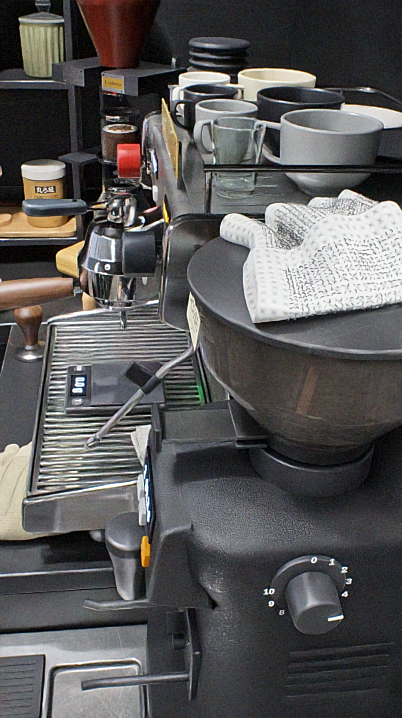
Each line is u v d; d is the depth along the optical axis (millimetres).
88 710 696
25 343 1103
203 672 560
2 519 763
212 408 579
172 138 669
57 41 1207
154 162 819
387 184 670
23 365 1084
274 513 473
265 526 464
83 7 1052
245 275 410
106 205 739
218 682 543
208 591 484
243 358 410
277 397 411
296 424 428
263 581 461
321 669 529
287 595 453
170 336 1013
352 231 404
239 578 460
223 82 802
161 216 747
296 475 481
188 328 611
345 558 459
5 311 1234
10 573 733
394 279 389
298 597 442
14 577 732
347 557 459
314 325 378
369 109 834
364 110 833
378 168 572
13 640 765
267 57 1583
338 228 399
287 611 484
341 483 485
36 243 1376
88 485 704
